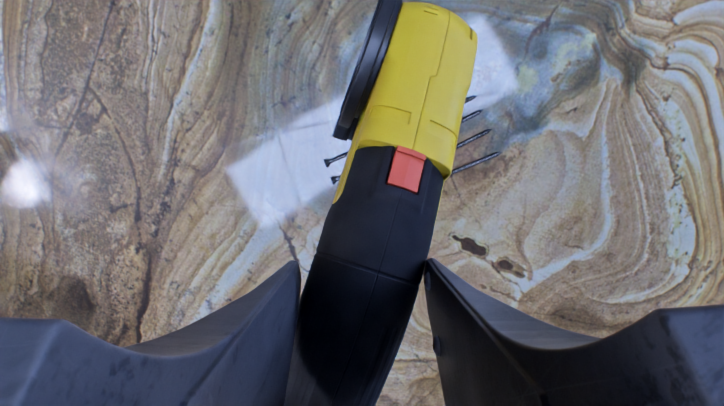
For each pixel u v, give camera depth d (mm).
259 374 96
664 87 262
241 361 83
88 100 281
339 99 274
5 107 285
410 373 315
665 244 285
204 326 85
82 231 303
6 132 289
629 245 286
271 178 287
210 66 273
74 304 316
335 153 282
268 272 302
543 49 261
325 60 269
